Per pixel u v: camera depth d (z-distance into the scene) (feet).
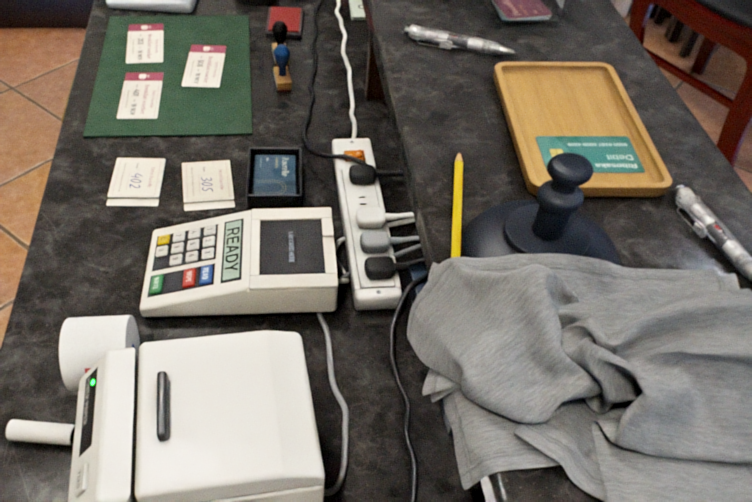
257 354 1.879
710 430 1.424
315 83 3.546
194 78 3.516
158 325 2.480
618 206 1.956
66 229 2.790
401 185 3.036
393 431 2.220
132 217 2.849
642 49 2.525
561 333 1.457
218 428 1.725
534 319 1.462
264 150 3.071
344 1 4.123
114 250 2.721
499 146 2.128
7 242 6.756
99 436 1.726
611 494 1.354
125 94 3.402
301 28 3.845
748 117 7.179
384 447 2.181
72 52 9.051
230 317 2.514
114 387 1.813
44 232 2.775
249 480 1.641
